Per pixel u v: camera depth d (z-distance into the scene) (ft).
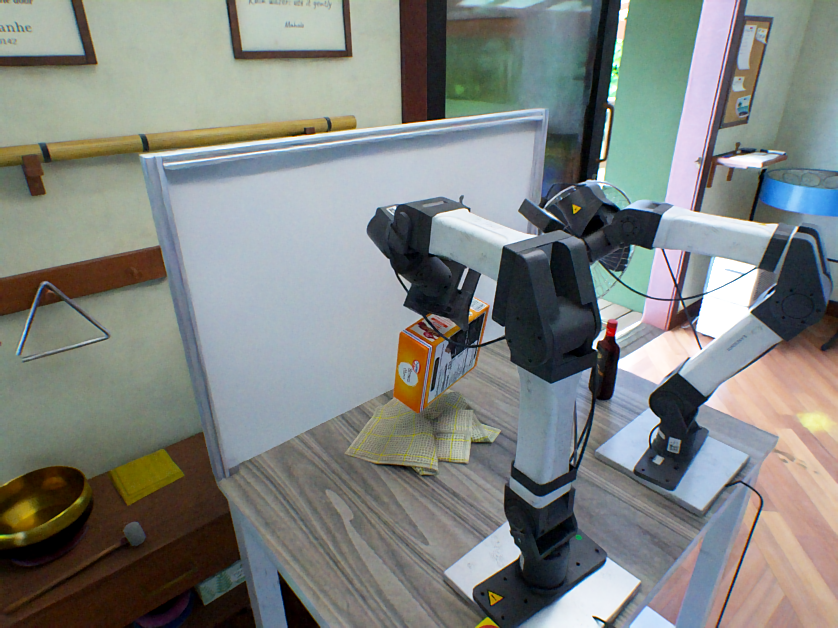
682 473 3.015
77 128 3.438
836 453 7.528
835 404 8.554
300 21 4.097
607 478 3.102
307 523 2.819
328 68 4.389
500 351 4.402
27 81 3.204
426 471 3.122
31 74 3.205
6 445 3.785
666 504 2.924
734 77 8.986
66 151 3.318
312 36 4.195
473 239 2.104
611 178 11.125
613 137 10.832
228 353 2.934
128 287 3.958
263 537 2.740
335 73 4.442
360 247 3.298
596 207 2.888
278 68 4.129
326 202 3.033
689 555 6.033
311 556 2.636
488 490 3.023
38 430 3.887
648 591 2.458
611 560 2.607
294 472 3.159
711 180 9.699
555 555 2.307
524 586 2.389
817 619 5.353
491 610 2.288
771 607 5.471
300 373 3.309
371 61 4.617
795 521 6.456
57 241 3.574
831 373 9.362
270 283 2.965
